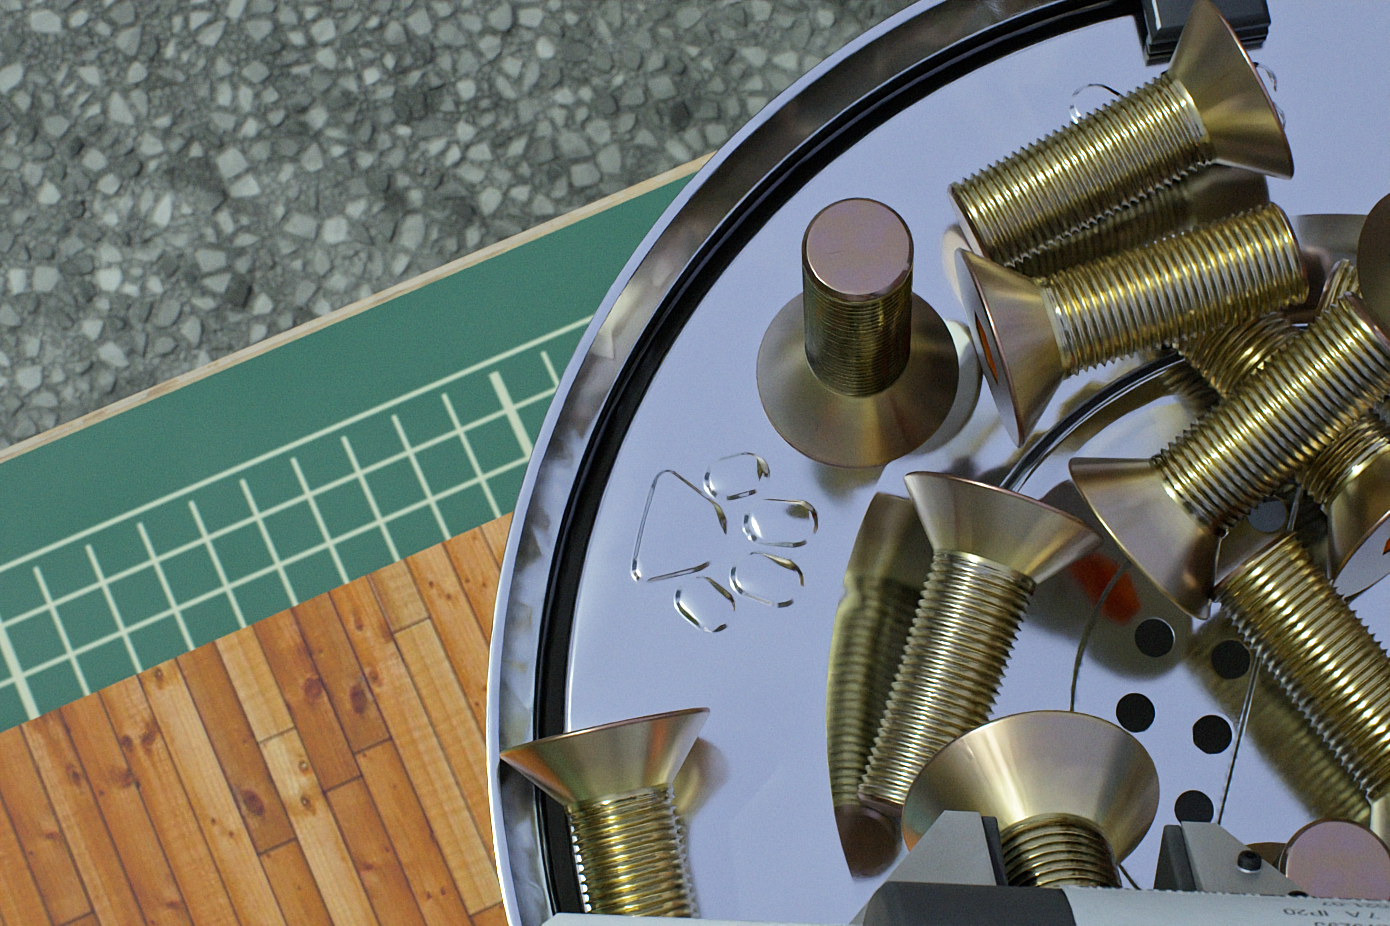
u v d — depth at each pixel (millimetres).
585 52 1552
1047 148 537
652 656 531
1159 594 542
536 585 532
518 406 652
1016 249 538
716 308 548
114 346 1508
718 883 521
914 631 521
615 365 543
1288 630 515
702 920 350
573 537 547
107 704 632
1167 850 402
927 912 325
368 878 624
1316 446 518
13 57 1546
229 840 625
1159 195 553
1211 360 537
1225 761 534
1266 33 562
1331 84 560
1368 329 510
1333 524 526
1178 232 528
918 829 420
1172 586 516
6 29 1550
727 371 545
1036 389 519
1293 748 535
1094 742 414
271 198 1529
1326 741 518
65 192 1528
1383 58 562
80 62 1546
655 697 529
